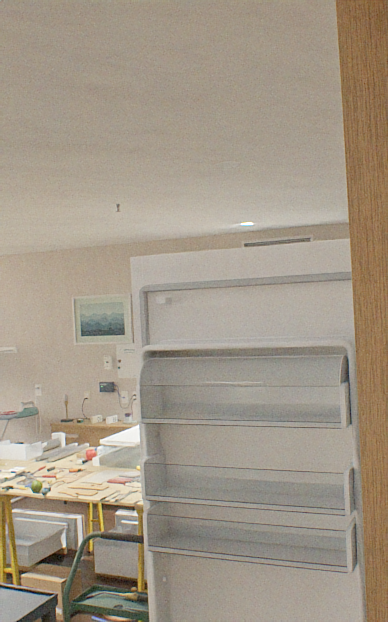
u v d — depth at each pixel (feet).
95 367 21.420
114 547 14.859
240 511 5.358
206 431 5.467
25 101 6.259
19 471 14.809
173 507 5.603
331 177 11.115
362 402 3.060
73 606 7.838
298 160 9.607
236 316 5.447
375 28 3.002
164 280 5.706
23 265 22.500
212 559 5.466
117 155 8.714
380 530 3.036
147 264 5.770
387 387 3.013
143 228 17.114
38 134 7.463
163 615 5.524
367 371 3.049
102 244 20.861
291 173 10.586
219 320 5.508
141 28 4.739
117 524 16.373
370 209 3.030
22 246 20.172
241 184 11.367
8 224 14.966
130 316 20.780
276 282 5.243
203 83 6.013
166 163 9.367
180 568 5.587
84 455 15.765
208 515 5.473
